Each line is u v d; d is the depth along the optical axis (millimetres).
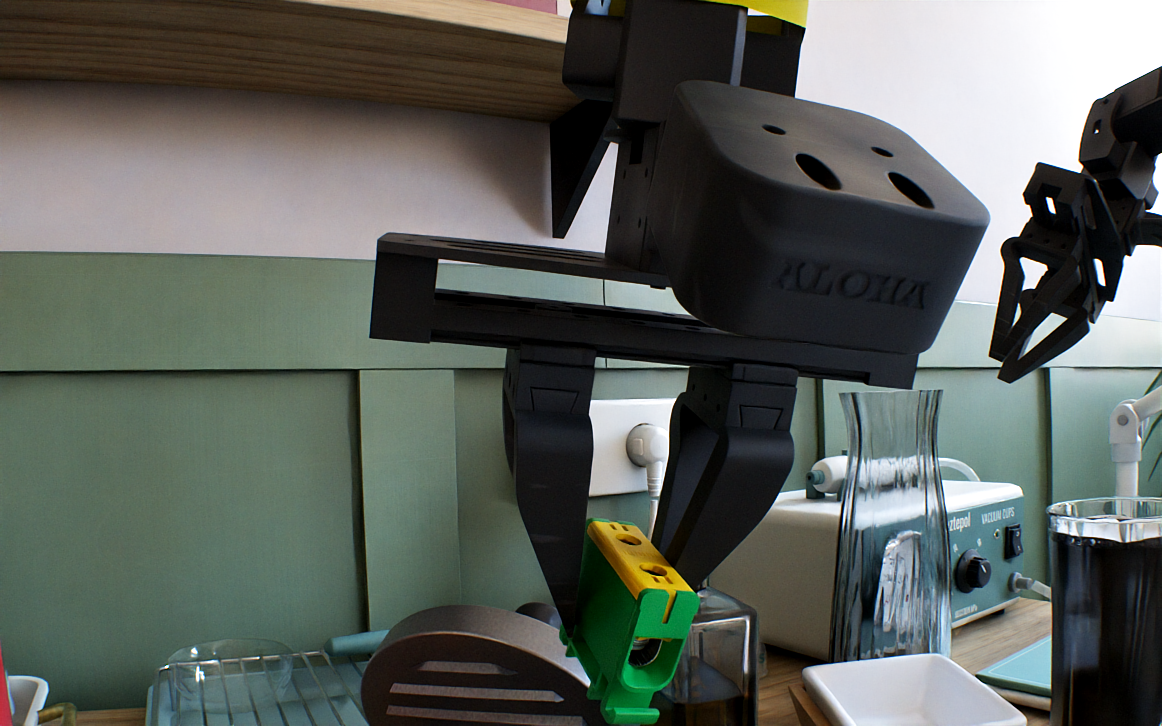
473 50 539
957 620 600
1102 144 469
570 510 213
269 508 576
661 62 179
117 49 475
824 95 870
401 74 573
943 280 117
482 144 672
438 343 635
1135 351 1202
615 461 693
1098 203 439
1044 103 1119
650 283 186
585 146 641
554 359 204
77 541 508
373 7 470
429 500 626
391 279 195
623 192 211
